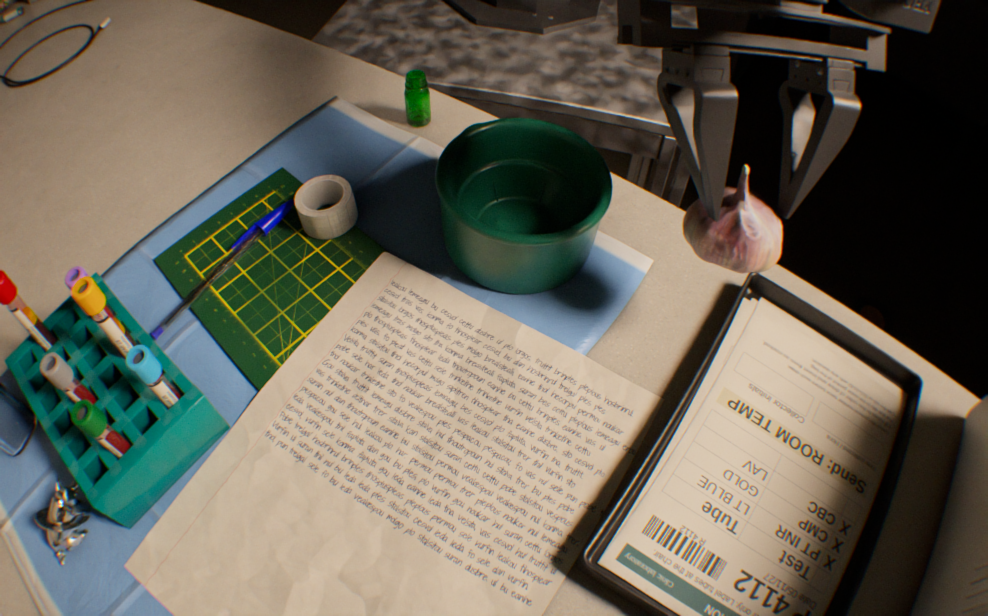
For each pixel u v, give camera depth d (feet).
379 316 1.317
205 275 1.394
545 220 1.460
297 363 1.251
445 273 1.397
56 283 1.413
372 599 0.981
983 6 4.049
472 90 2.098
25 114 1.928
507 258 1.246
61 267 1.446
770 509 1.042
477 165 1.422
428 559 1.029
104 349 1.113
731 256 0.996
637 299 1.358
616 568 0.999
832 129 0.858
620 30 0.869
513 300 1.352
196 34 2.135
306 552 1.031
